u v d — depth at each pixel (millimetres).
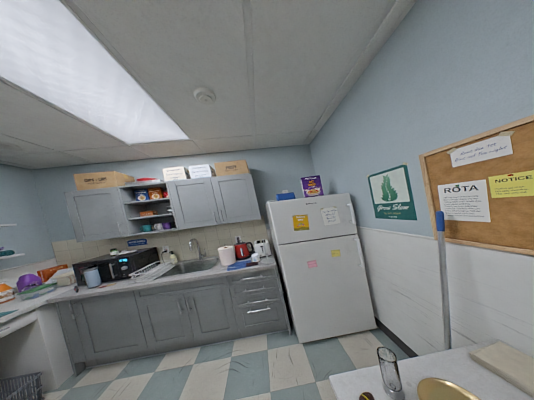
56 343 1238
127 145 1483
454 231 675
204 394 1022
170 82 869
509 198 510
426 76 664
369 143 1041
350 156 1260
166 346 1382
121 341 1296
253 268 1333
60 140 1271
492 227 561
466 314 711
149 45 678
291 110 1253
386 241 1083
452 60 578
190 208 1568
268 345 1333
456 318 755
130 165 1816
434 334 885
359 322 1317
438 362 541
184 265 1763
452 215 669
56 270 1628
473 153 567
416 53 680
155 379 1161
